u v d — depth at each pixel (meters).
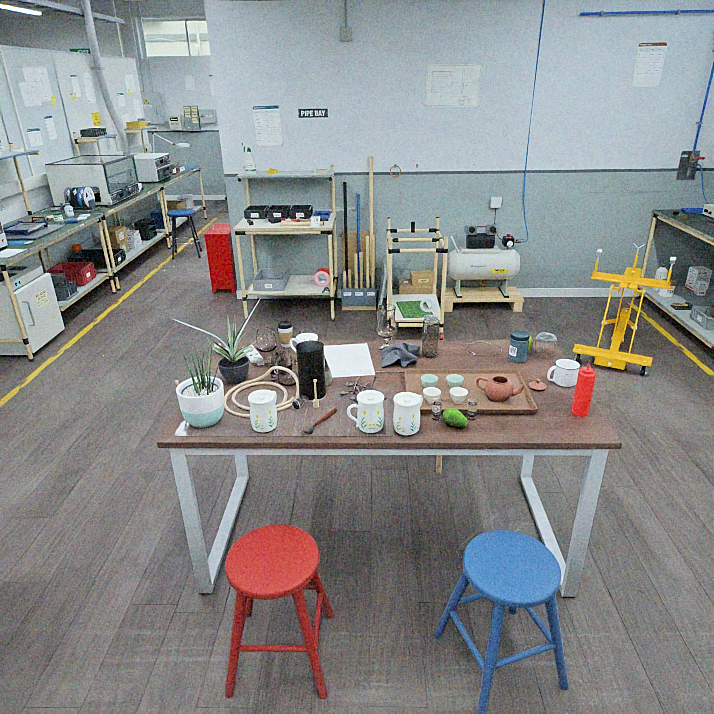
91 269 5.108
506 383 1.990
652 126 4.474
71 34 8.606
